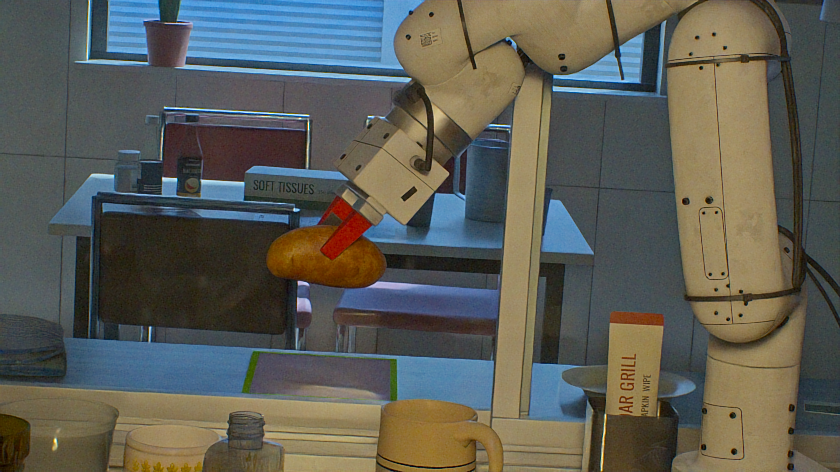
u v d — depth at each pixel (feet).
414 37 5.995
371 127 6.264
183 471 5.756
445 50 5.952
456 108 6.075
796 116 5.727
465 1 5.938
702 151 5.537
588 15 5.917
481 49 5.958
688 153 5.561
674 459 6.123
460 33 5.921
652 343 6.566
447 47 5.946
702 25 5.525
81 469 6.694
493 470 6.215
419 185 6.045
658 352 6.574
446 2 5.983
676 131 5.583
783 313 5.668
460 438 6.262
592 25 5.927
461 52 5.952
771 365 5.896
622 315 6.563
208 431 5.956
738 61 5.496
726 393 5.937
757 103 5.510
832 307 6.182
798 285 5.708
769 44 5.607
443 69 5.995
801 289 5.856
